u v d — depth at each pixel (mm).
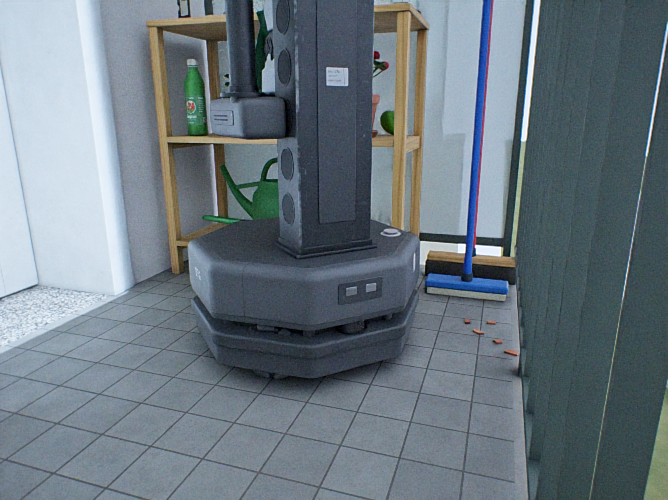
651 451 264
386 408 926
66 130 1391
